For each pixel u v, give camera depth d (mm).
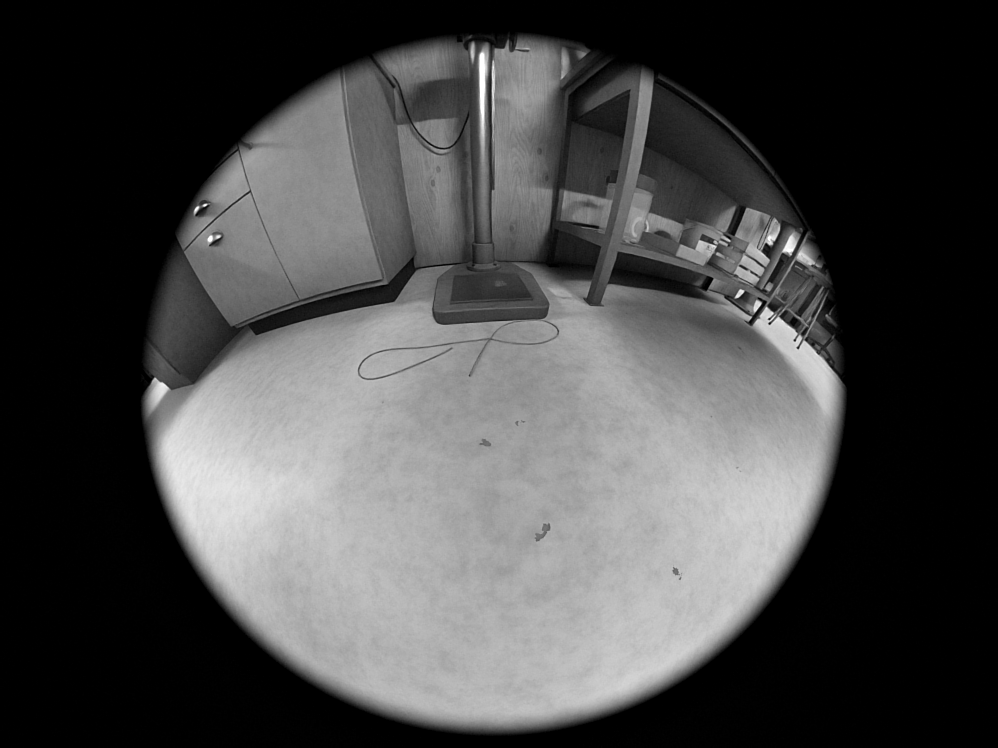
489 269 704
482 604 154
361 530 202
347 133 201
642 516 209
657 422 311
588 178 613
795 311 909
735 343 528
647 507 216
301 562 154
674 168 487
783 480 170
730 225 628
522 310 510
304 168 225
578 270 904
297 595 121
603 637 113
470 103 283
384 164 397
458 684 82
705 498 205
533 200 706
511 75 270
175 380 332
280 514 191
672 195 602
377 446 290
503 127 452
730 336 564
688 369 410
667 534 185
